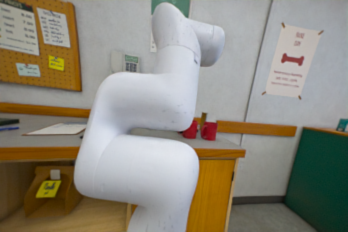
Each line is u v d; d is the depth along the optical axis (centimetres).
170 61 17.9
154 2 87.6
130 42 89.3
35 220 57.9
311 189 126.0
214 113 112.5
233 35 102.5
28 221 57.6
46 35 78.9
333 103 135.6
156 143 16.8
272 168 137.9
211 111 111.5
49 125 65.5
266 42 109.1
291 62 117.3
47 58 81.0
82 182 14.8
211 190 60.1
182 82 17.4
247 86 113.7
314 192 124.0
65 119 81.4
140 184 14.0
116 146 16.1
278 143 133.0
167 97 16.4
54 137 50.2
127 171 14.4
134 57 88.1
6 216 59.1
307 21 112.6
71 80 85.2
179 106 16.7
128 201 15.1
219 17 97.9
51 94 86.6
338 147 110.8
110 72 84.5
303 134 133.3
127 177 14.3
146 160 14.8
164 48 18.9
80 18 82.1
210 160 56.9
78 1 80.6
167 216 14.3
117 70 88.2
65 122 74.1
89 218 59.1
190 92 18.0
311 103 130.7
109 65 89.5
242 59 107.9
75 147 43.3
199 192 59.0
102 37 85.8
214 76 105.9
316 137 123.7
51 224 56.4
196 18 94.8
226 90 110.4
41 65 81.1
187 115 17.6
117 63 87.5
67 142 46.5
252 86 112.9
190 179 14.7
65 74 84.0
